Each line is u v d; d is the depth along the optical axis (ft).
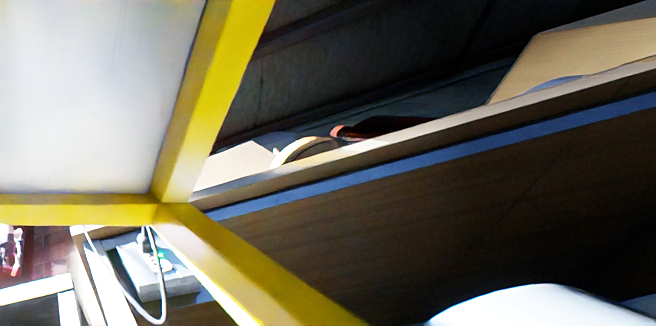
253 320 0.435
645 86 0.975
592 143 1.110
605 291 1.546
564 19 5.145
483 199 1.293
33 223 0.834
